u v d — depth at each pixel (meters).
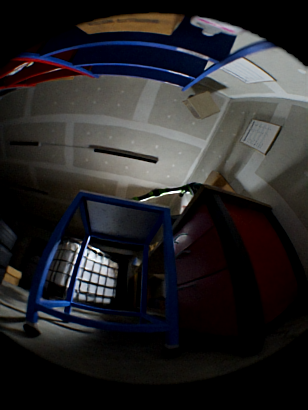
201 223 0.642
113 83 1.252
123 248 4.606
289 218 0.584
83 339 0.214
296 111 0.404
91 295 1.388
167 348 0.183
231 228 0.454
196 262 0.566
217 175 1.595
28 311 0.144
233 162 1.340
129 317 1.074
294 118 0.460
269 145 0.804
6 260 0.562
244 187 1.118
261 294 0.263
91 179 2.597
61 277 1.205
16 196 2.952
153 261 1.412
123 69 0.618
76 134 1.862
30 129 1.580
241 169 1.194
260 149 0.918
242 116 1.159
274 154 0.768
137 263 1.768
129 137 1.983
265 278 0.327
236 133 1.301
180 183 2.675
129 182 2.666
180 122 1.782
